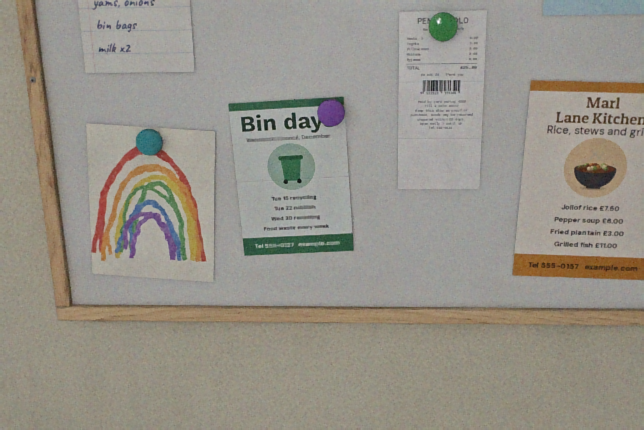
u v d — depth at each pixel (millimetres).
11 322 830
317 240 771
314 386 832
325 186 754
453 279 776
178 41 721
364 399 833
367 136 738
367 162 746
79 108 746
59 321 826
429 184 747
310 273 783
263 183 757
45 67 736
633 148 726
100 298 805
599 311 773
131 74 734
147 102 741
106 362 837
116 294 803
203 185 761
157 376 839
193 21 716
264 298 794
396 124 733
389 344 812
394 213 760
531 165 736
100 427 862
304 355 821
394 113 730
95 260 791
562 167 735
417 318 785
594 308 777
